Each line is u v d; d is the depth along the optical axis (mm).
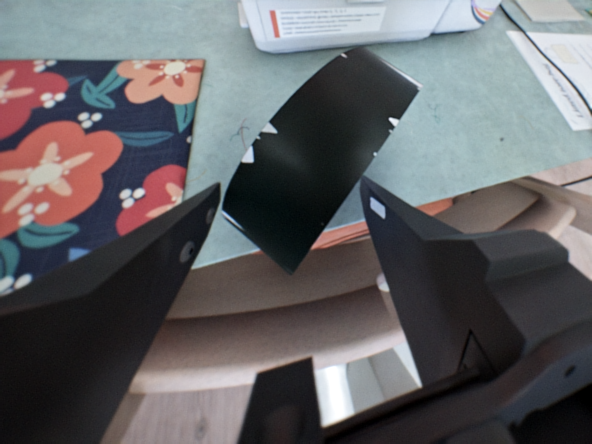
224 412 562
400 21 284
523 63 383
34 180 162
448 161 251
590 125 338
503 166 265
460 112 293
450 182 239
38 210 155
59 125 183
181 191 179
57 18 232
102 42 230
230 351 150
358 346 163
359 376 537
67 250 149
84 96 197
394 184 224
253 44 272
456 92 310
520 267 53
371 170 226
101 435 52
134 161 182
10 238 146
